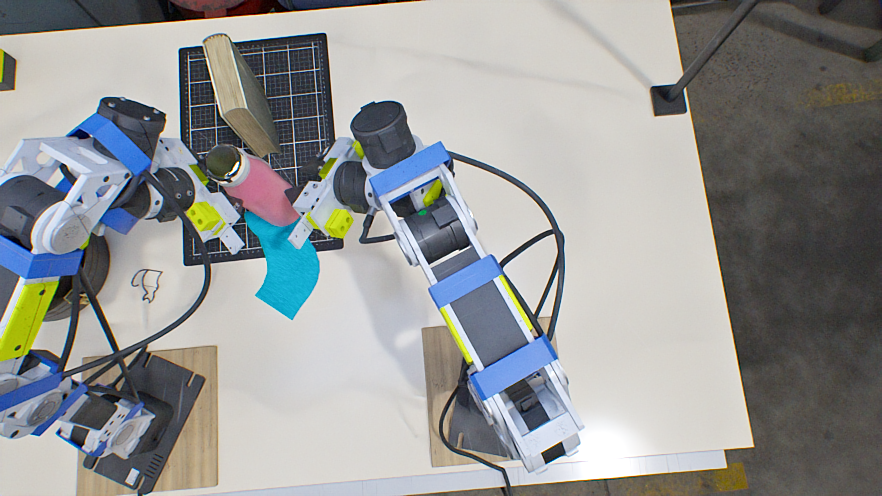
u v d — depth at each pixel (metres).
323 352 1.023
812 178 1.902
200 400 0.997
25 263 0.525
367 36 1.147
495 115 1.108
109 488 0.971
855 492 1.705
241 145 1.102
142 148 0.590
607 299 1.033
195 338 1.032
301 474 0.982
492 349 0.559
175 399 0.988
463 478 0.978
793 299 1.823
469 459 0.969
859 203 1.882
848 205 1.882
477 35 1.144
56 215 0.519
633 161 1.084
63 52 1.152
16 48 1.156
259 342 1.028
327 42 1.144
